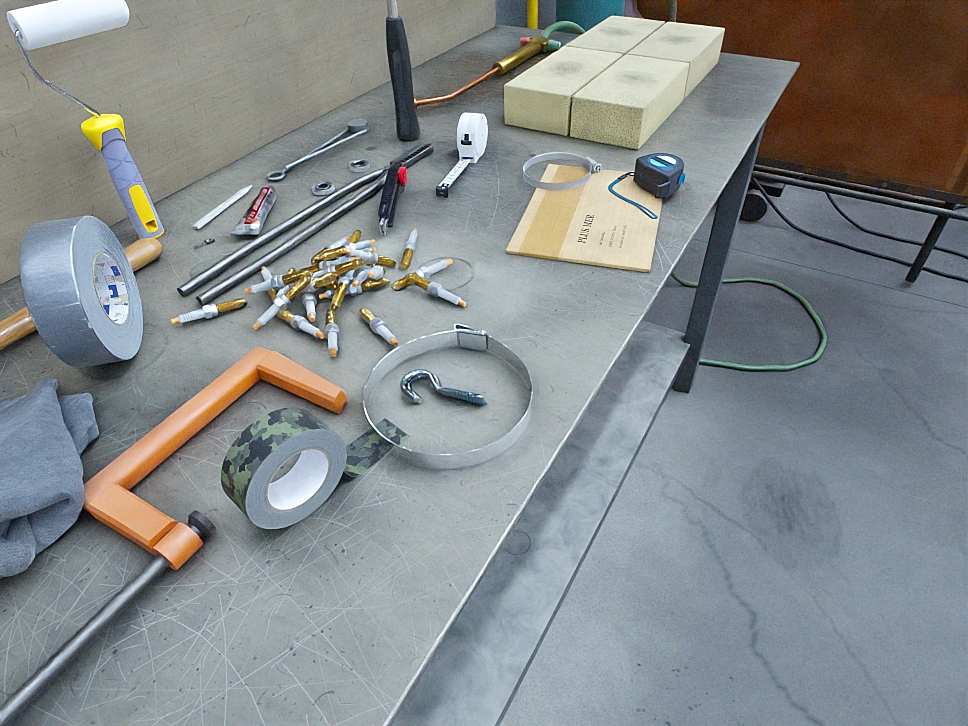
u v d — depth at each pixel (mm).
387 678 381
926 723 1126
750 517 1461
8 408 558
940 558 1367
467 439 521
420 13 1203
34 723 367
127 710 371
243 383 561
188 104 846
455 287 682
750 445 1621
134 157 804
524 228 761
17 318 625
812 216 2465
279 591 426
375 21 1104
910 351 1866
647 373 1575
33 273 507
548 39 1280
